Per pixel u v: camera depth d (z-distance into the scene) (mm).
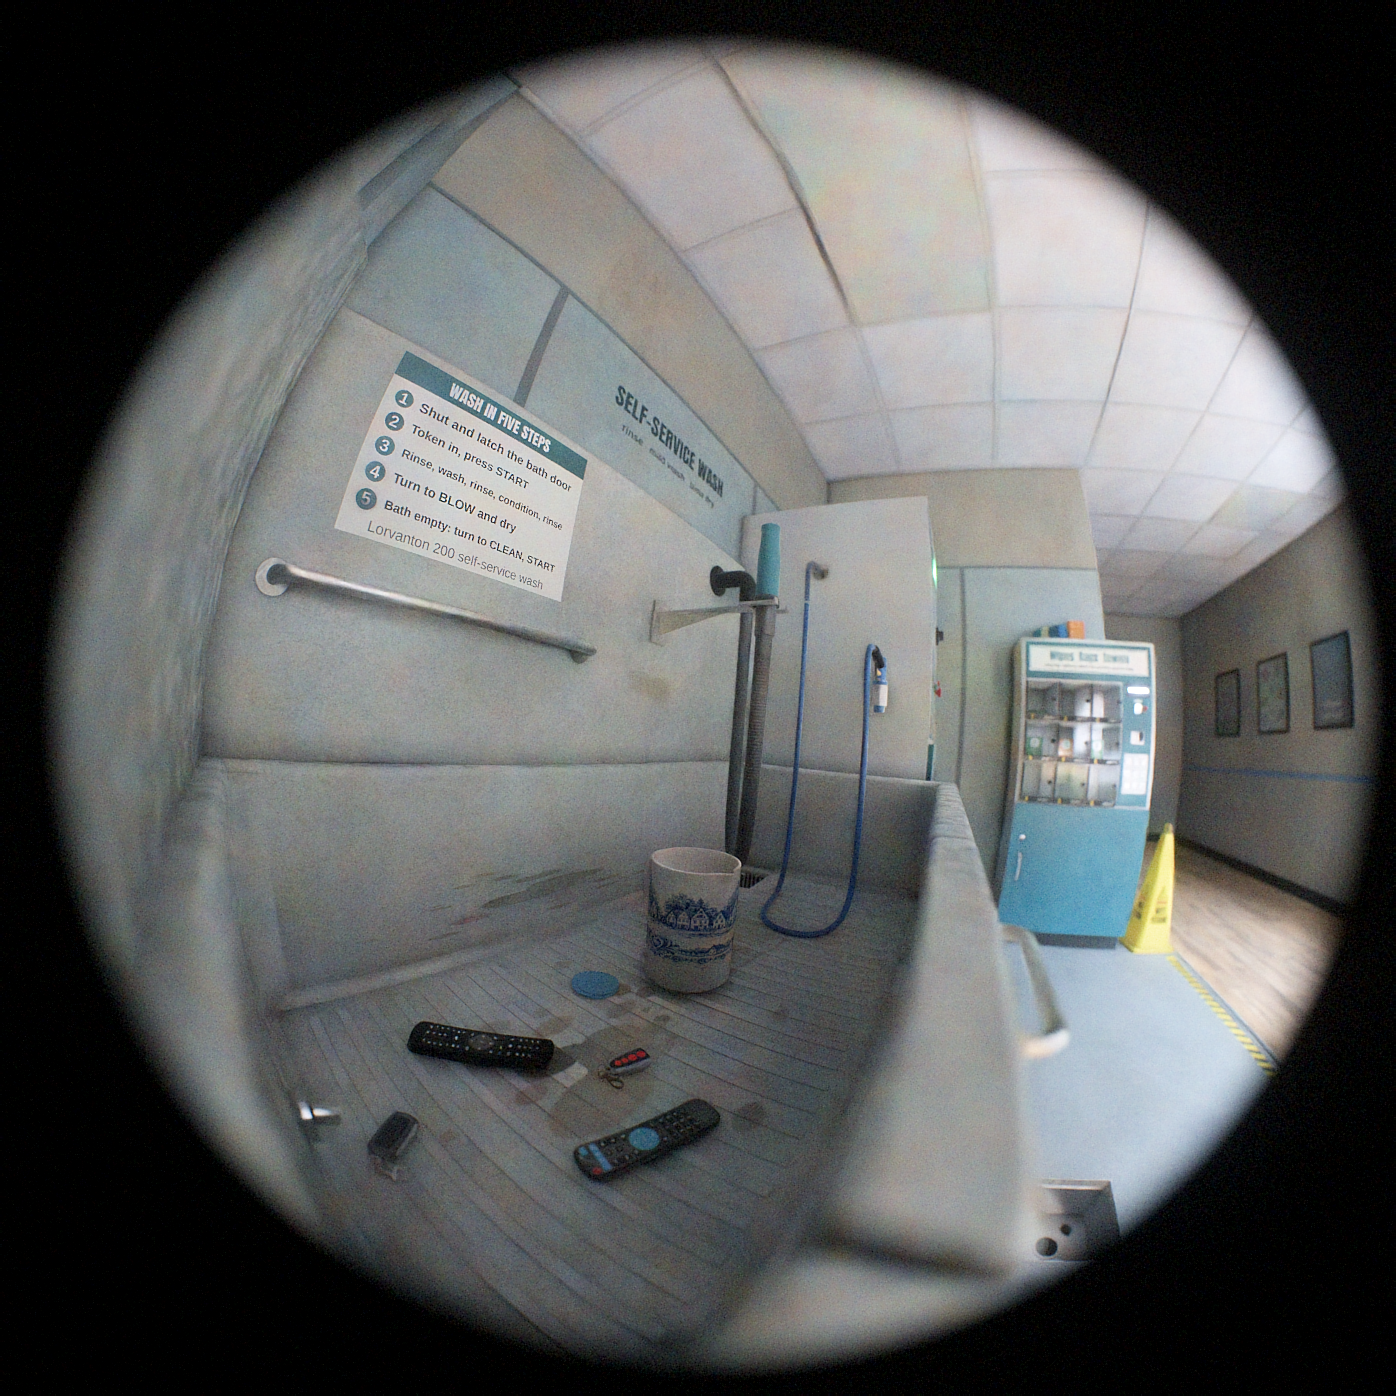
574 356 813
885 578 1299
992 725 2070
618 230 834
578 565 872
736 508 1549
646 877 776
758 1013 576
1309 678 1262
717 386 1397
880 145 539
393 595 492
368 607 509
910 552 1261
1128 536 2302
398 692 563
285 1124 57
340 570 463
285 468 359
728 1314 118
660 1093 388
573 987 584
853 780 1243
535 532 766
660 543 1110
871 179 672
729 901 644
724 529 1478
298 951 367
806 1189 250
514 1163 246
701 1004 593
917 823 1134
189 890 97
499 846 686
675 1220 213
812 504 2383
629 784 990
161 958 56
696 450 1293
